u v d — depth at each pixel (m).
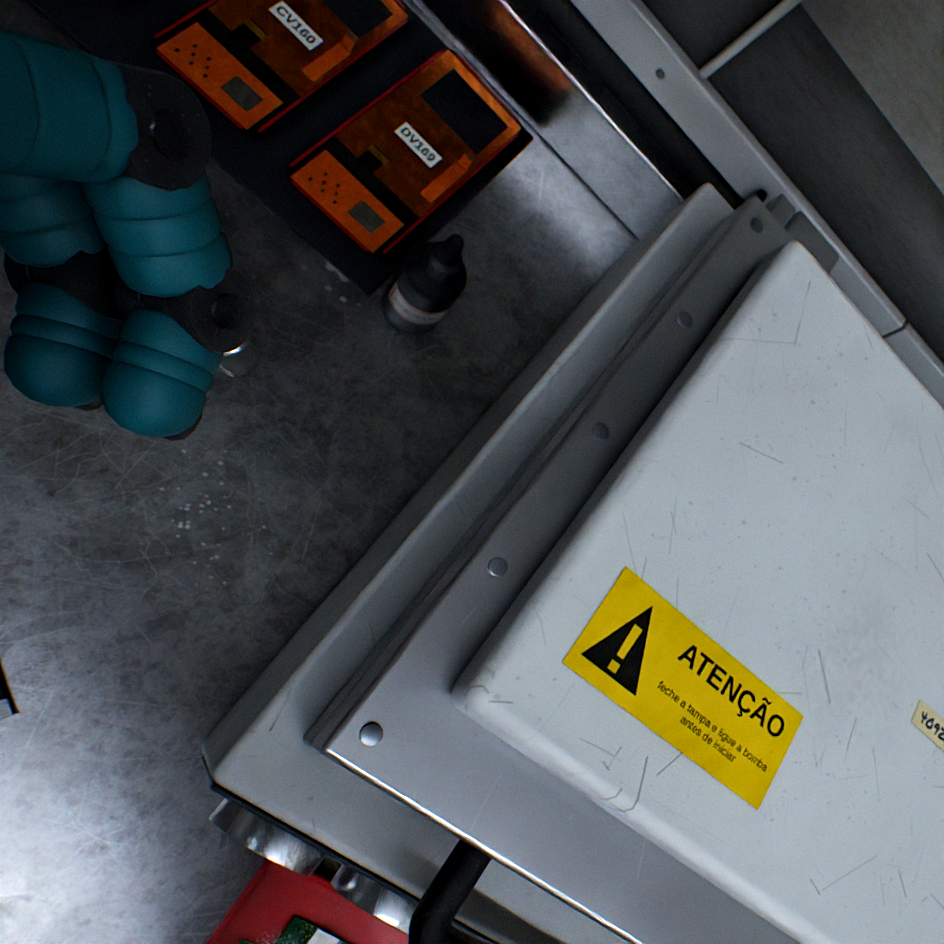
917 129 0.505
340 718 0.317
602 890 0.360
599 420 0.391
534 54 0.563
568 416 0.416
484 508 0.407
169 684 0.447
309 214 0.515
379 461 0.525
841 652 0.415
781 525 0.404
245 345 0.463
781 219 0.487
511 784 0.344
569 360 0.444
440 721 0.331
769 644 0.390
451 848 0.376
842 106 0.518
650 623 0.355
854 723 0.414
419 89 0.549
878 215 0.569
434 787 0.327
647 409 0.407
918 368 0.651
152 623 0.447
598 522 0.349
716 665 0.371
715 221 0.515
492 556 0.353
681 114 0.569
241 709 0.406
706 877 0.375
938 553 0.466
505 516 0.359
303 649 0.385
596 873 0.360
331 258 0.519
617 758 0.338
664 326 0.419
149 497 0.454
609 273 0.586
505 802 0.342
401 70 0.562
